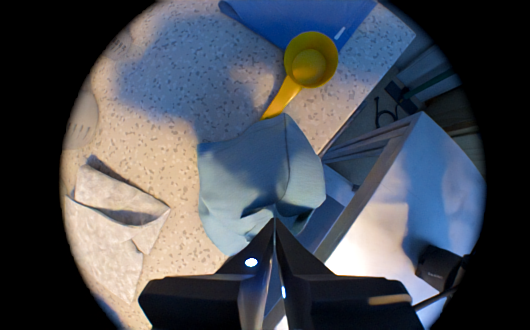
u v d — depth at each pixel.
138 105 0.245
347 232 0.256
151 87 0.244
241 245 0.261
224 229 0.240
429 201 0.255
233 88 0.246
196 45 0.242
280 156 0.169
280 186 0.170
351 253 0.257
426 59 0.841
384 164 0.274
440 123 0.808
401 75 1.068
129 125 0.246
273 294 0.908
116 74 0.242
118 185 0.234
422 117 0.249
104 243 0.223
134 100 0.244
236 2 0.214
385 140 0.322
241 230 0.229
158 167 0.249
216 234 0.242
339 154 0.564
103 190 0.224
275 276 0.903
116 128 0.246
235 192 0.199
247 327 0.057
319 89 0.247
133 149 0.248
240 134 0.249
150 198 0.245
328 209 0.891
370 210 0.254
